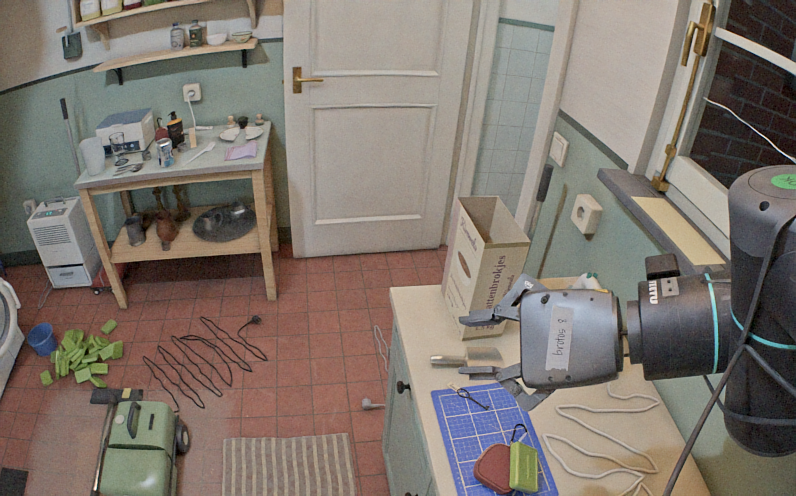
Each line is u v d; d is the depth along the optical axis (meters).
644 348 0.357
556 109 1.254
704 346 0.328
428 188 2.416
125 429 1.395
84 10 1.355
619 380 0.923
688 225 0.797
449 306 1.057
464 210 0.907
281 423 1.744
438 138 2.229
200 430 1.669
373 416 1.810
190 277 2.366
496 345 0.987
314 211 2.364
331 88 1.947
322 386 1.905
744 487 0.604
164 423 1.463
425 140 2.235
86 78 1.731
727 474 0.656
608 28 0.932
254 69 1.945
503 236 0.955
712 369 0.337
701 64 0.692
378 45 1.855
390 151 2.233
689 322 0.335
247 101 2.047
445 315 1.048
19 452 1.391
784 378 0.217
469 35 1.929
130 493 1.242
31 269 2.302
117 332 2.007
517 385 0.450
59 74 1.662
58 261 2.070
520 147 2.476
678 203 0.857
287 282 2.393
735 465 0.639
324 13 1.705
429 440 0.797
